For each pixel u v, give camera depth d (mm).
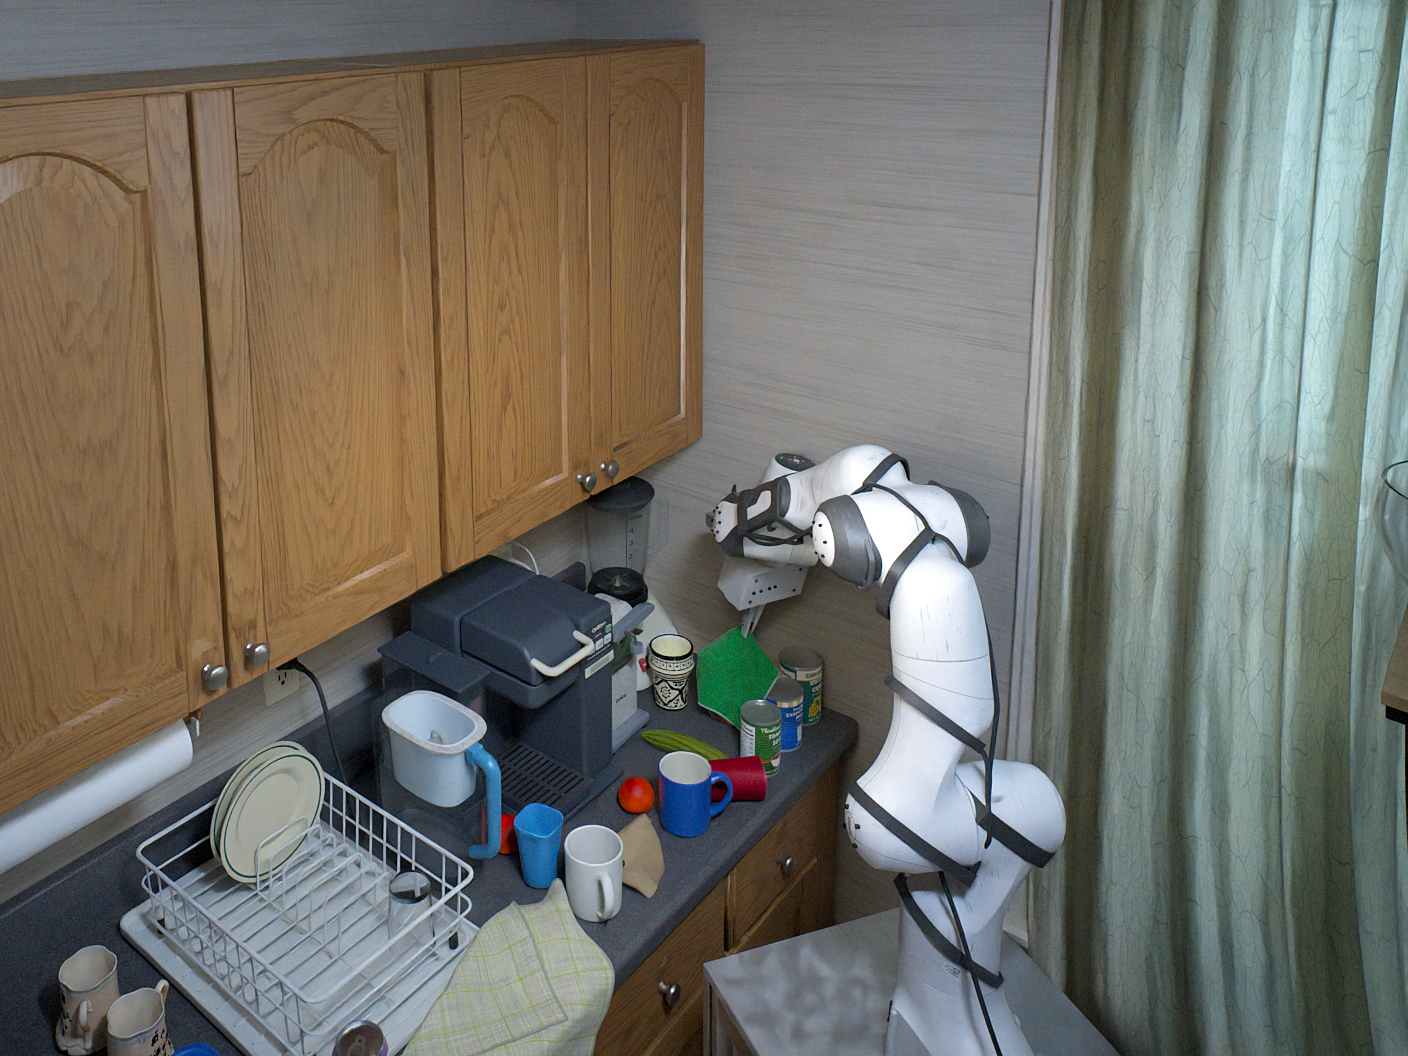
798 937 1662
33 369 1237
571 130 1857
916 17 1894
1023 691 1911
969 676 1378
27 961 1644
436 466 1706
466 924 1676
